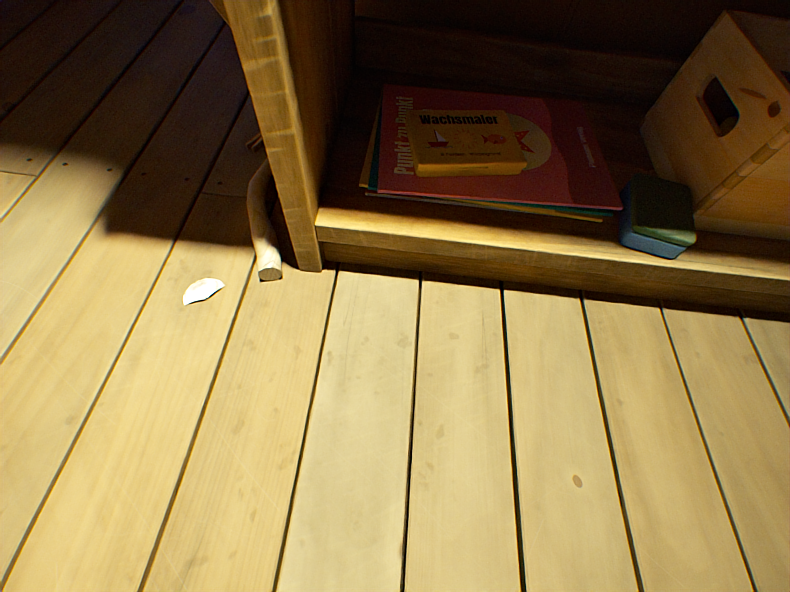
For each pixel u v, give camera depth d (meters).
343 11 0.415
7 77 0.598
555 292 0.482
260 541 0.323
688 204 0.406
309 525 0.331
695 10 0.516
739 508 0.372
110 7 0.728
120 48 0.665
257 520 0.330
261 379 0.392
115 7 0.735
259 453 0.357
